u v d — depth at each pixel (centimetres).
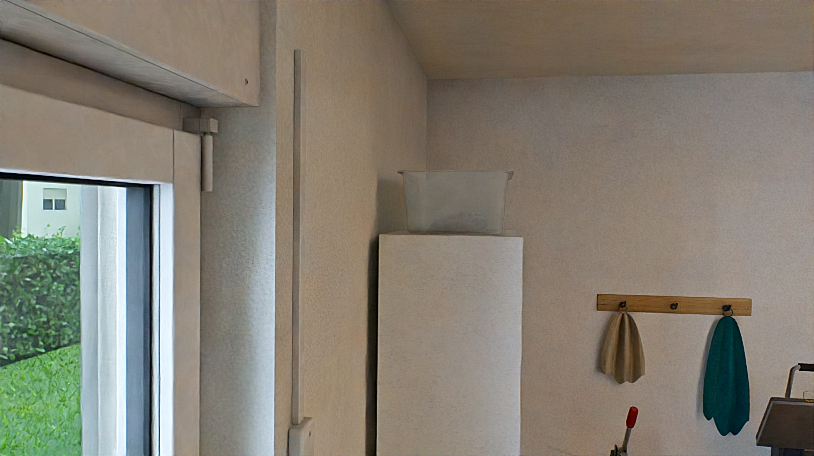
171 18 61.9
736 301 245.5
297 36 93.8
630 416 198.5
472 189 262.2
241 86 79.0
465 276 142.7
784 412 212.9
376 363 160.8
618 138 252.6
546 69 243.0
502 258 141.3
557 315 258.1
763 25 183.5
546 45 208.2
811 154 241.7
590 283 255.7
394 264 145.2
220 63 72.9
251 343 86.7
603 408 256.2
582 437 257.8
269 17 85.1
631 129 251.7
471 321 142.8
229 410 87.4
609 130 253.0
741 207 246.1
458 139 262.6
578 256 256.2
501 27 188.6
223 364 87.4
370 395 153.7
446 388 144.1
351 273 131.4
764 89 243.7
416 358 145.0
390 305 145.6
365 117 142.8
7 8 44.2
